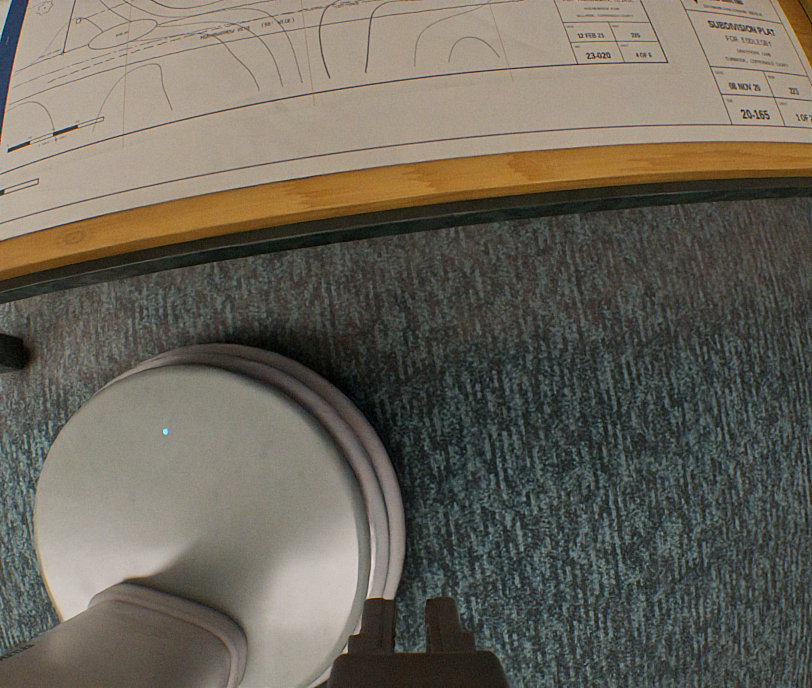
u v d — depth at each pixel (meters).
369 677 0.089
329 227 0.414
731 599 0.668
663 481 0.691
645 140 0.408
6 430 0.669
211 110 0.399
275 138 0.397
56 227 0.385
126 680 0.311
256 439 0.506
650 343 0.717
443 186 0.398
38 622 0.630
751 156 0.414
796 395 0.714
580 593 0.667
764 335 0.725
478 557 0.670
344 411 0.603
